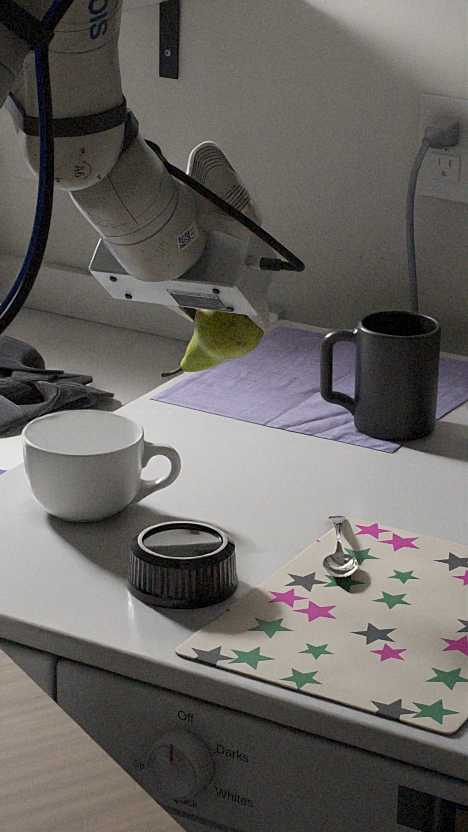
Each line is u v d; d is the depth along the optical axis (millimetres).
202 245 1515
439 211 2226
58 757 1316
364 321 1919
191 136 2361
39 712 1370
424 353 1879
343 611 1571
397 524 1732
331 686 1460
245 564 1653
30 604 1579
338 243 2305
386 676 1475
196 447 1886
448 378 2068
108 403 2237
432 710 1430
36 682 1561
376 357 1881
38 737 1339
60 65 1310
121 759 1541
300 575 1630
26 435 1727
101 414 1769
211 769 1490
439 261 2246
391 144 2231
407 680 1470
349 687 1459
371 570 1641
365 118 2237
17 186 2515
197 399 2000
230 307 1544
